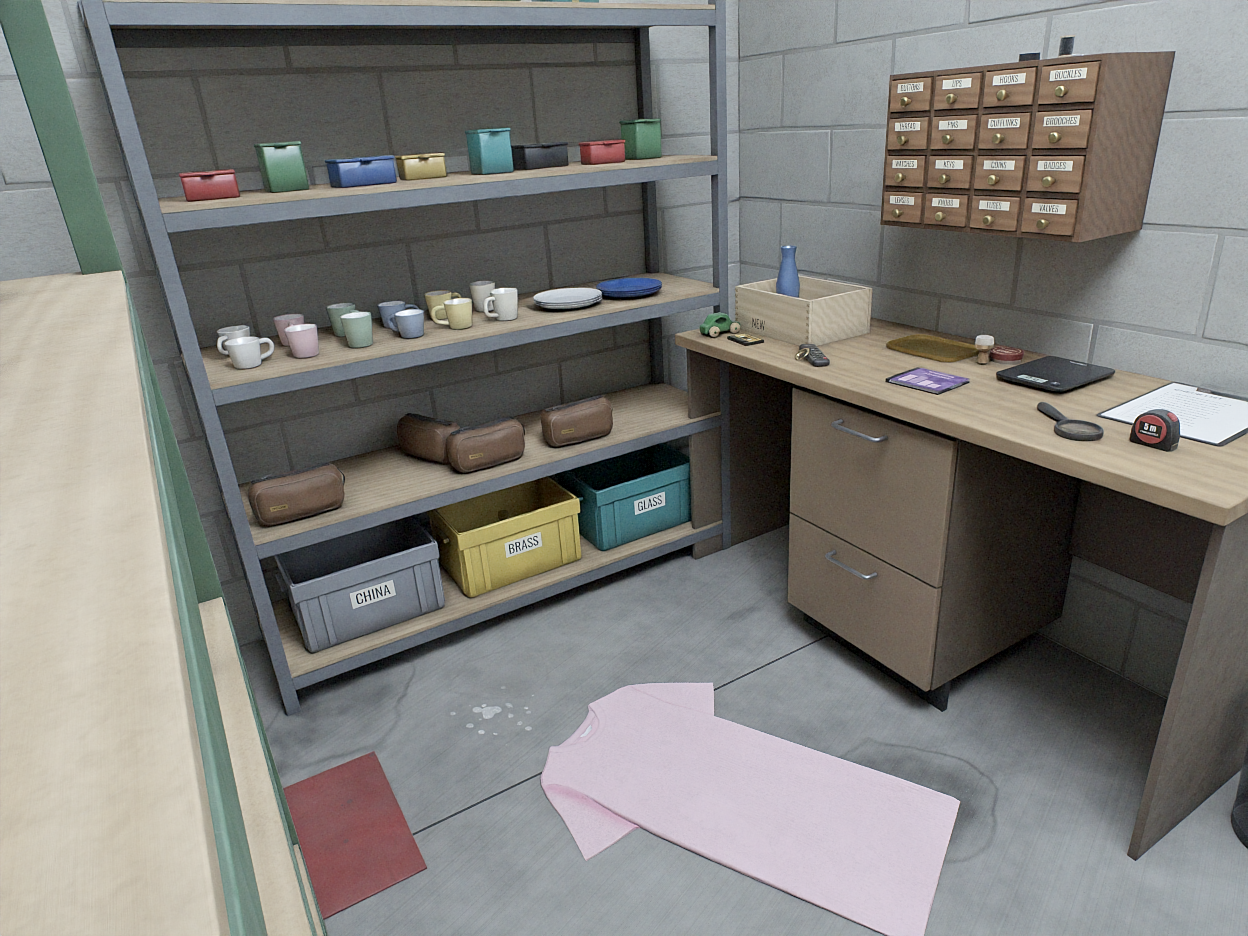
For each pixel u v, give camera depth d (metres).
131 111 1.559
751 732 1.952
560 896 1.585
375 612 2.239
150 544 0.234
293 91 2.056
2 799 0.144
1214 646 1.432
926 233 2.248
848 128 2.389
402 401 2.465
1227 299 1.662
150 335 2.058
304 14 1.659
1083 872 1.566
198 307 2.095
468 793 1.846
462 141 2.316
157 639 0.188
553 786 1.837
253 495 1.958
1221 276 1.661
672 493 2.682
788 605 2.471
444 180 1.942
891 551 1.910
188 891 0.124
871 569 1.986
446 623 2.302
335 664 2.157
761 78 2.639
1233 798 1.707
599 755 1.912
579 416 2.366
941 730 1.942
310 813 1.809
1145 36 1.667
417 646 2.388
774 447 2.788
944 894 1.540
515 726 2.044
